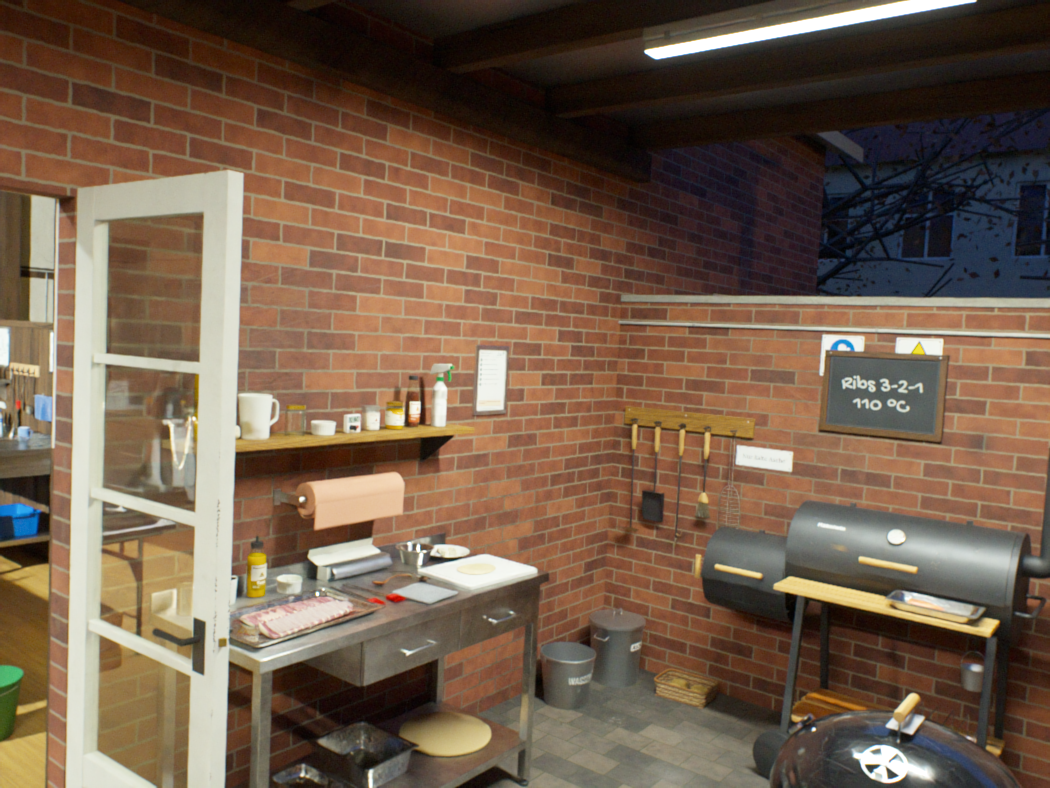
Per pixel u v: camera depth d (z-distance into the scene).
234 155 2.946
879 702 4.149
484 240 4.004
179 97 2.773
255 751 2.503
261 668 2.448
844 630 4.246
